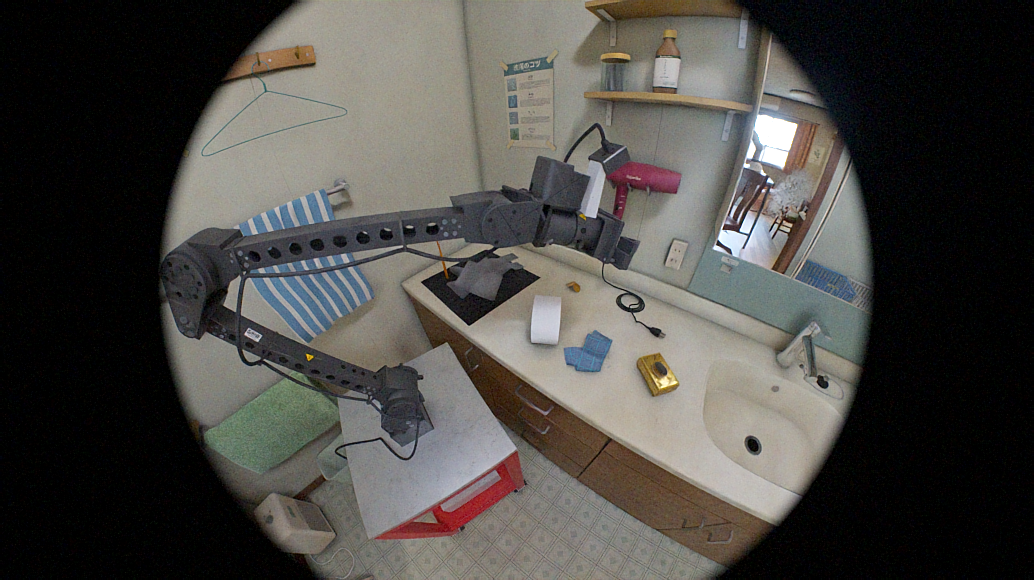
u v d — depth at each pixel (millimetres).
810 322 424
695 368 560
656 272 760
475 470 442
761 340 583
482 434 506
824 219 293
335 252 240
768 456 431
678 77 405
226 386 501
